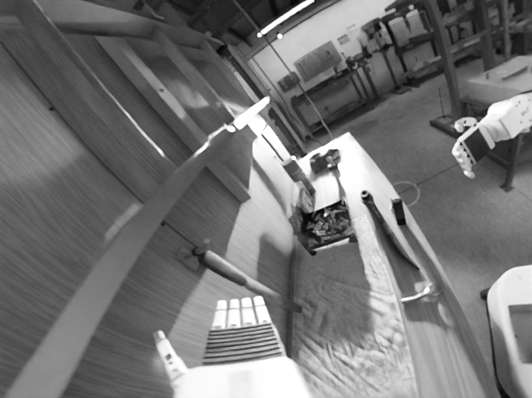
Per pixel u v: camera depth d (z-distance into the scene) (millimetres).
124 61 266
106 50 243
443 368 163
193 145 406
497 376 243
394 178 1601
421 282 300
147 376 135
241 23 2157
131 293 181
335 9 2329
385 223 444
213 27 1182
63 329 53
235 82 637
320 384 261
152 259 233
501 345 269
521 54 630
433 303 254
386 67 2907
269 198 678
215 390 53
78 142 177
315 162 935
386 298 328
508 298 317
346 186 703
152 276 220
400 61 2533
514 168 629
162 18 262
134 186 252
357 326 322
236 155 437
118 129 172
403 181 1497
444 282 265
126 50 261
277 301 361
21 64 97
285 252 602
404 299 295
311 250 538
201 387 54
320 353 318
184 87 485
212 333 148
